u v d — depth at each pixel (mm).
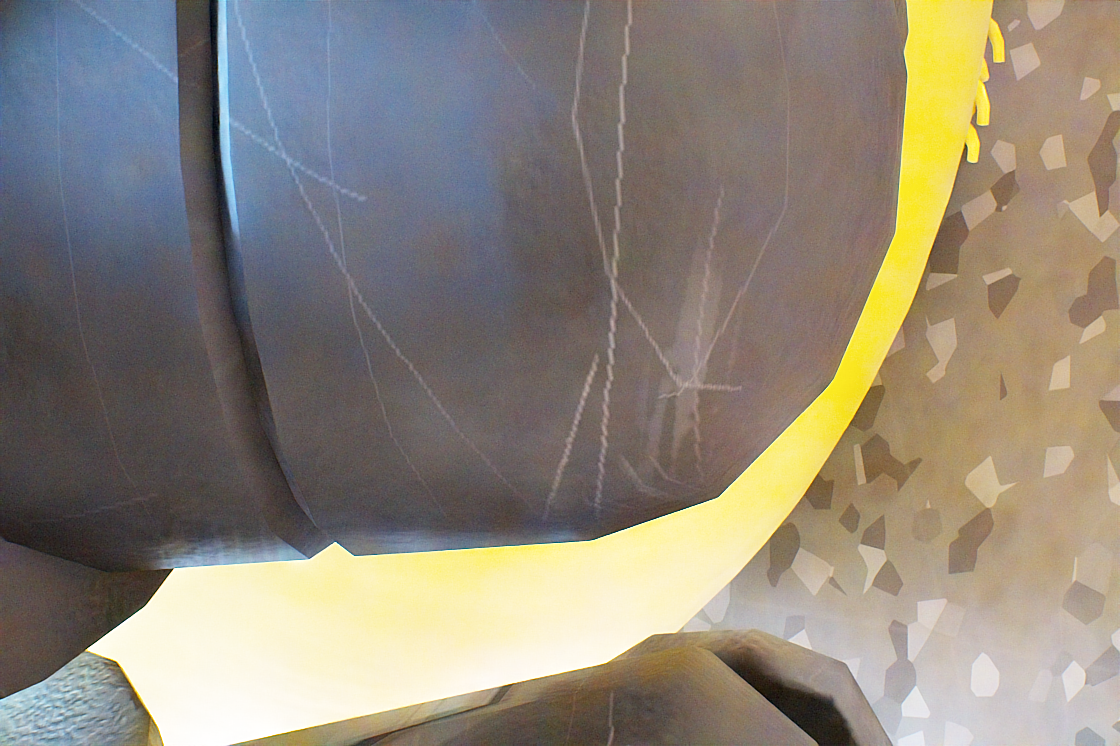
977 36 151
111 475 91
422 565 133
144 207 86
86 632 98
